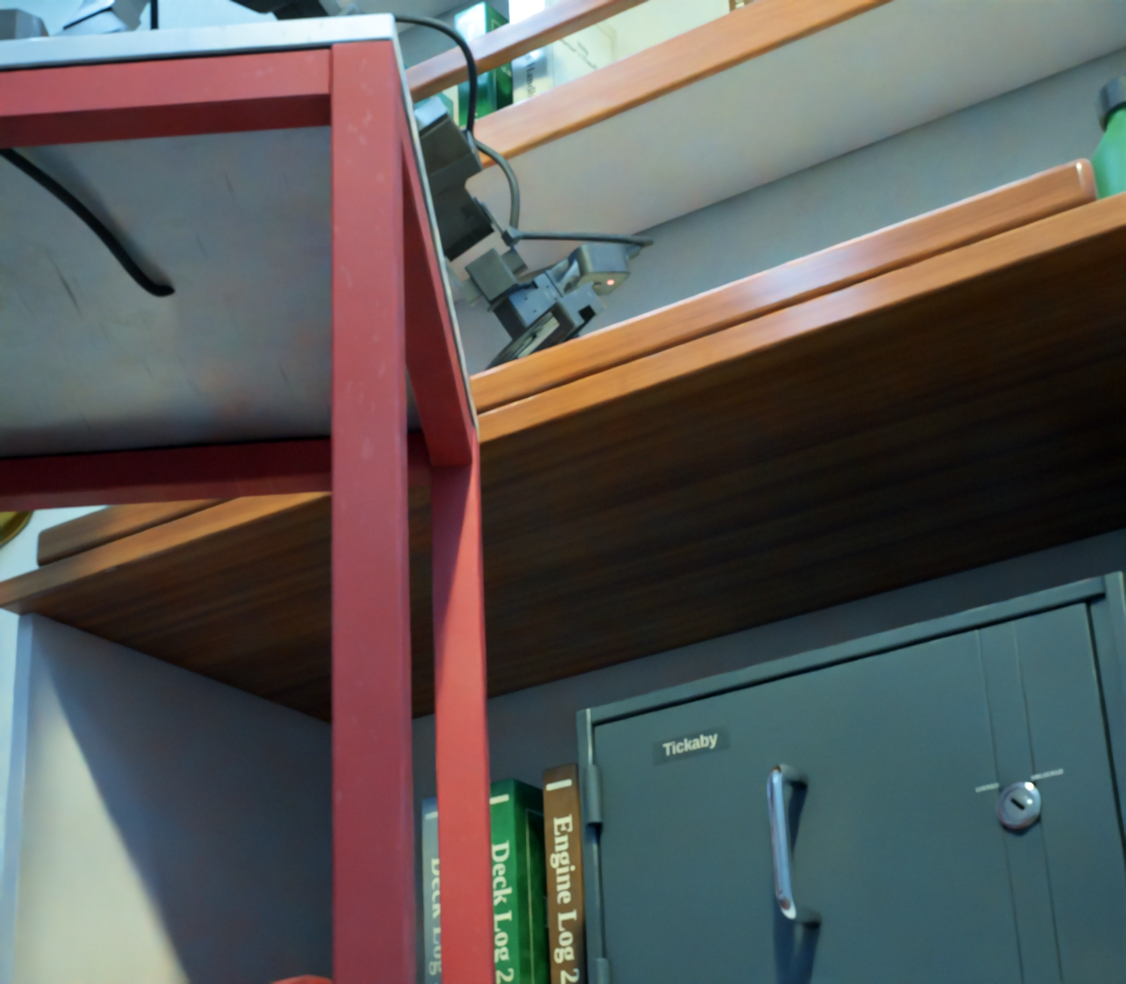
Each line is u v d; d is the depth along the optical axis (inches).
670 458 64.73
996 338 58.86
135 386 56.92
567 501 67.17
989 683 54.98
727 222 84.69
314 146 47.33
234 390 57.37
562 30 82.34
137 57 44.21
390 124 43.20
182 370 56.25
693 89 78.12
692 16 89.03
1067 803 52.86
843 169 82.41
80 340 54.59
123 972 72.43
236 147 47.23
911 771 55.42
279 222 50.04
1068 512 69.64
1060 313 57.75
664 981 57.47
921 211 79.86
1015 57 77.24
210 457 59.92
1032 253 55.13
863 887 55.15
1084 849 52.27
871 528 70.10
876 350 59.17
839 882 55.56
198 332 54.49
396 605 39.18
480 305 90.53
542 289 71.19
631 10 91.01
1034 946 52.20
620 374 61.27
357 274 41.90
